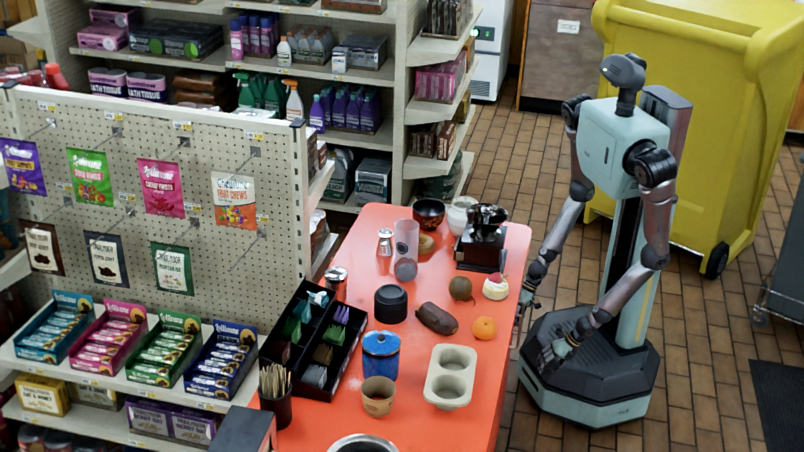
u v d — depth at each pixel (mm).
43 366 2428
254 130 2227
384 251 2537
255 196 2341
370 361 1997
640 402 3063
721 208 3797
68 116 2362
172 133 2302
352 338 2192
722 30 3493
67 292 2566
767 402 3277
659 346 3572
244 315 2586
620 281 2764
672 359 3498
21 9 6335
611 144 2624
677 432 3123
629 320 3053
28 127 2419
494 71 5732
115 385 2385
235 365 2393
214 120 2243
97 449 2530
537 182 4885
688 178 3879
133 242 2547
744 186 3923
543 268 3127
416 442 1878
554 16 5425
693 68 3650
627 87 2525
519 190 4790
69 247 2626
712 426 3156
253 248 2439
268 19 4035
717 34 3401
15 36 4223
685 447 3056
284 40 3973
